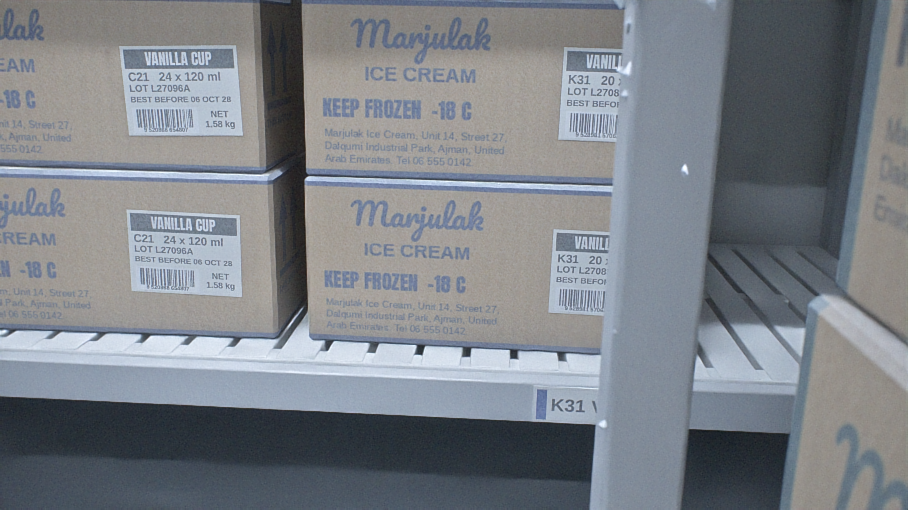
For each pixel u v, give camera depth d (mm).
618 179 303
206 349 716
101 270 730
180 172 712
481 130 684
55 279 735
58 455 926
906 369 196
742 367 701
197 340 736
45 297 740
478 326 723
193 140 703
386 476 896
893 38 218
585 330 715
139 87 694
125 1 676
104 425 997
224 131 699
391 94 682
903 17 213
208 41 680
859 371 215
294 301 801
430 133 688
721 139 1118
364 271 719
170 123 700
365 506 840
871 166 228
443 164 694
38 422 1001
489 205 694
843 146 1060
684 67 277
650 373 306
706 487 887
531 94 674
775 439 996
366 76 679
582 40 660
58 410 1032
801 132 1109
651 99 280
